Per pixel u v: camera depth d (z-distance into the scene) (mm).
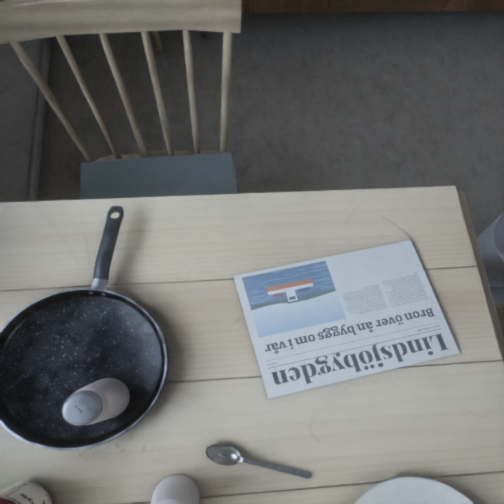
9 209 626
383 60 1694
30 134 1428
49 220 623
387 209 656
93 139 1510
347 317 591
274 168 1507
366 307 597
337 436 545
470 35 1761
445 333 590
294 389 556
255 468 528
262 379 564
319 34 1723
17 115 1342
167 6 660
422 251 636
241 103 1592
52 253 607
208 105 1582
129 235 622
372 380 570
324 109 1602
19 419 526
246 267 614
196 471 524
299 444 539
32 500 462
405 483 515
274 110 1589
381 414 556
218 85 1615
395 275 615
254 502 516
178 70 1629
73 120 1532
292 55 1680
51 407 533
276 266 617
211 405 550
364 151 1548
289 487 523
